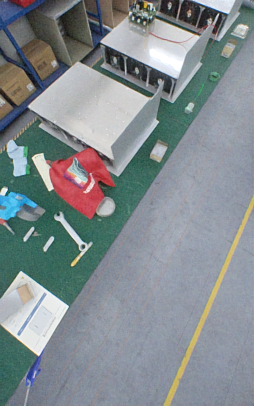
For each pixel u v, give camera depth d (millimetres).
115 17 2123
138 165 720
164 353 1139
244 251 1364
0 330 523
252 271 1316
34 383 1077
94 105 666
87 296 1241
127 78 874
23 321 530
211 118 1803
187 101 842
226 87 1956
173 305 1232
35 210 630
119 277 1286
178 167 1604
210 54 961
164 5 1042
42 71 1717
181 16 1039
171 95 840
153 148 698
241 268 1322
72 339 1155
